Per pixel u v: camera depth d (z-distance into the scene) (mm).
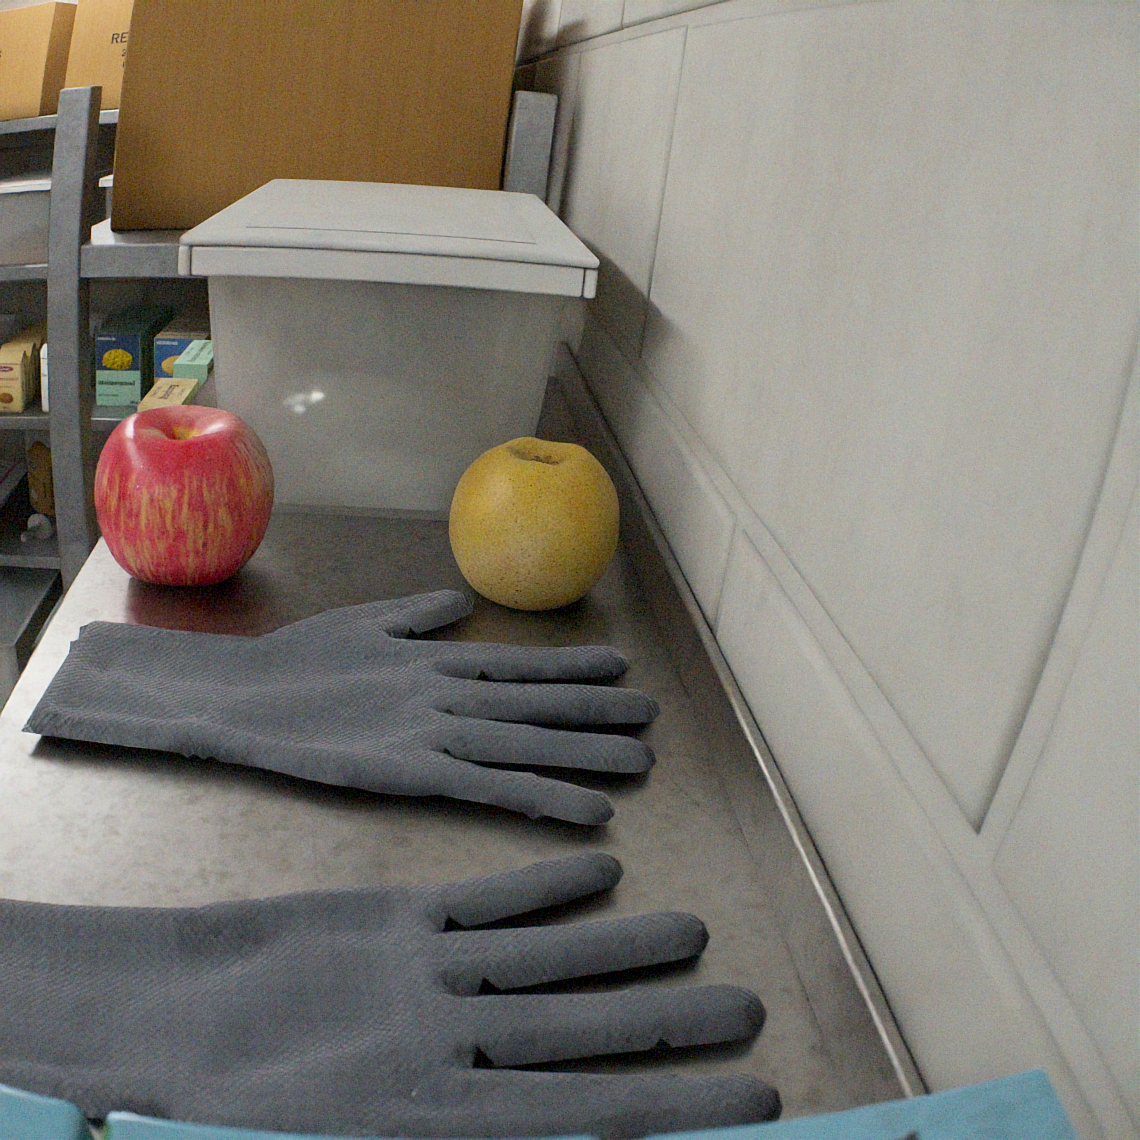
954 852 221
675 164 497
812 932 274
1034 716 195
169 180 853
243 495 418
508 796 330
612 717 383
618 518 465
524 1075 229
